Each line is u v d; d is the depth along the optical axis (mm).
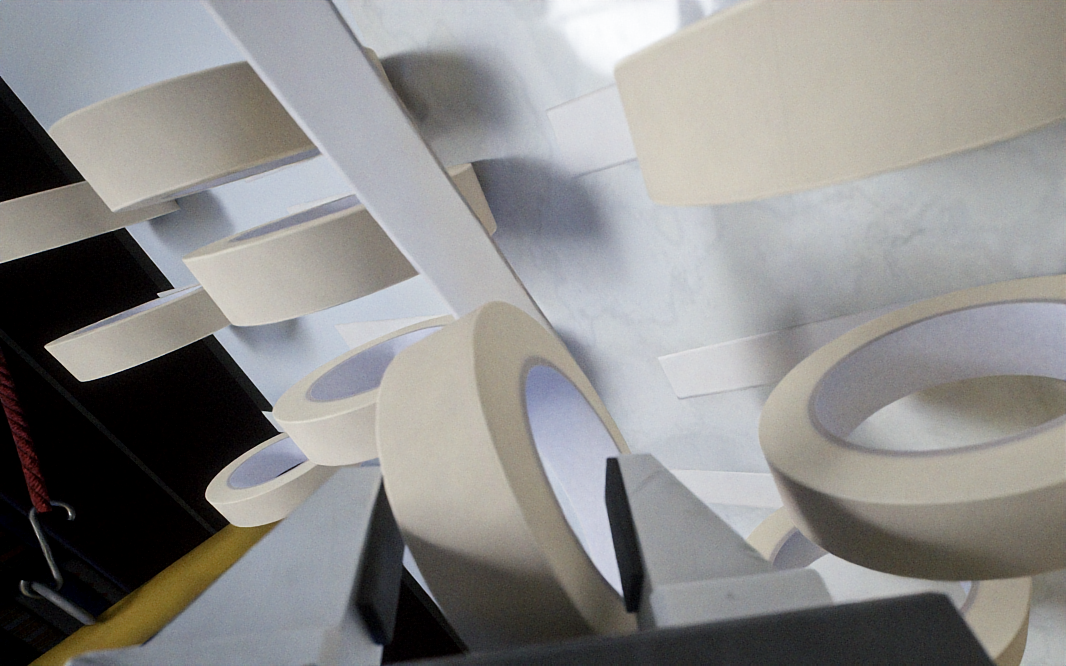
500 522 74
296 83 96
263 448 344
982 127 55
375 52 158
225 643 57
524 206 183
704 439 216
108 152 126
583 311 201
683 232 163
